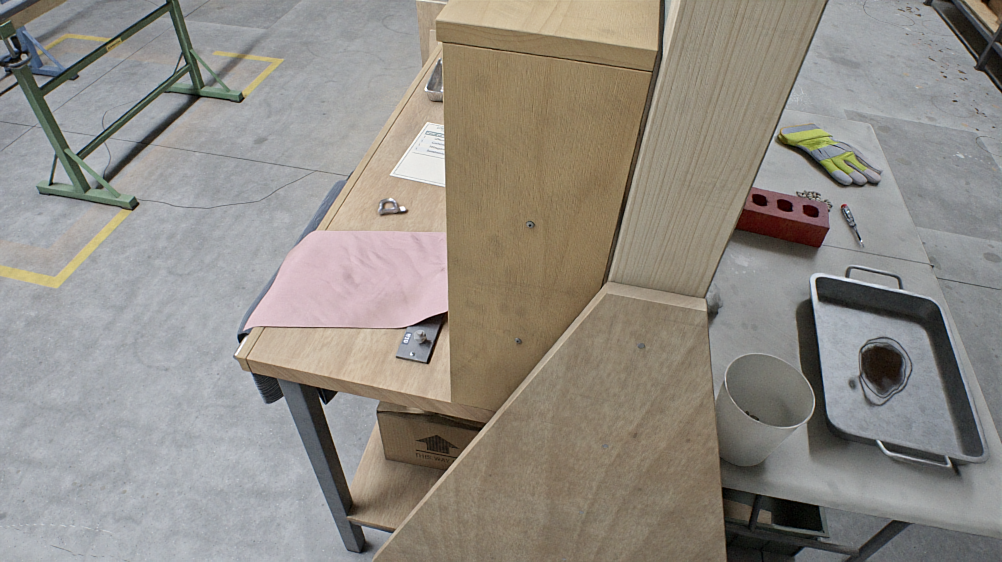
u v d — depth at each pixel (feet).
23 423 5.594
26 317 6.489
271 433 5.689
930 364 3.527
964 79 11.911
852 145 5.222
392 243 3.460
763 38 1.358
